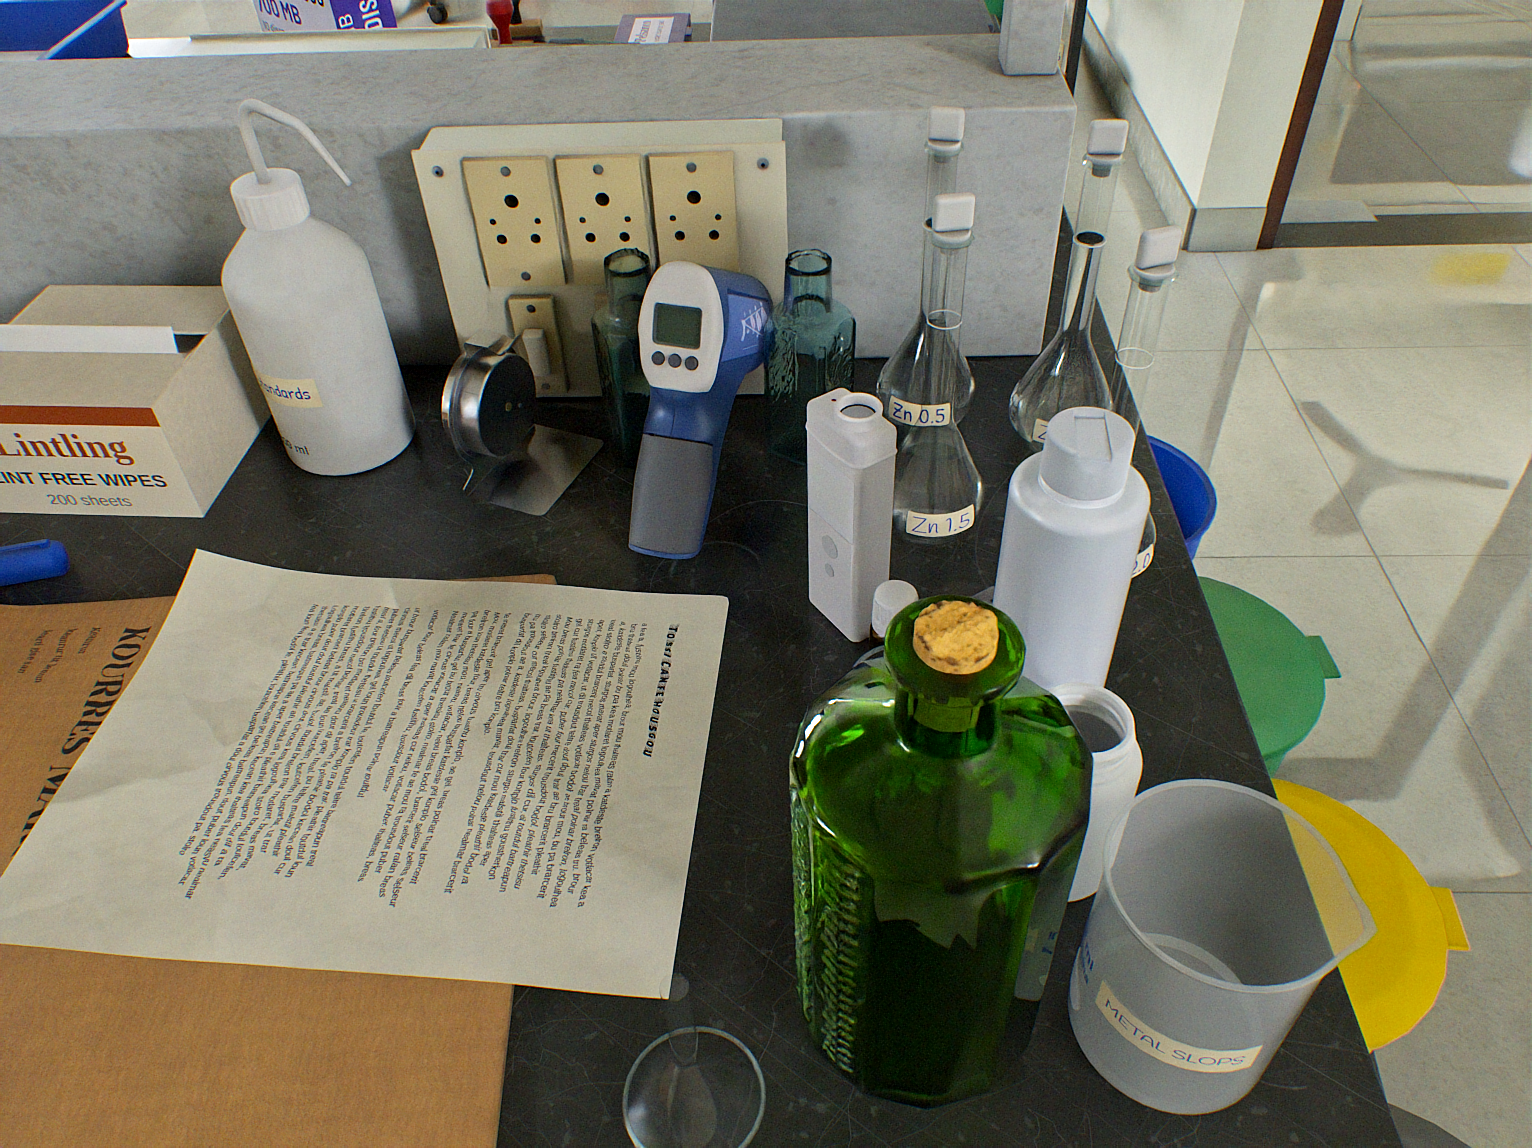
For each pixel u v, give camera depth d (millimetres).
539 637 567
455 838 483
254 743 523
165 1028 427
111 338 639
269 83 700
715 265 654
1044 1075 408
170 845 484
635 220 636
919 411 653
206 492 654
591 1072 414
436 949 446
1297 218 2664
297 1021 427
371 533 636
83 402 606
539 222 638
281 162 665
